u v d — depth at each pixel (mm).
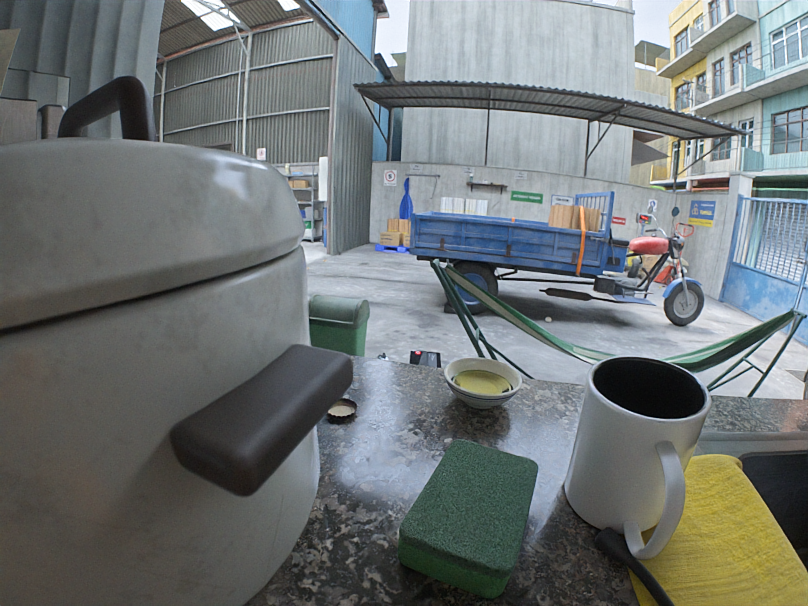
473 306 3204
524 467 208
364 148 6764
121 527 67
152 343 72
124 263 63
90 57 1381
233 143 8013
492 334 2802
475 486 193
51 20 1018
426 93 5598
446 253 3056
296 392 101
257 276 108
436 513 172
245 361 103
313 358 124
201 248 82
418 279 4585
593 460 182
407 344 2531
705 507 184
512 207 7110
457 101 6211
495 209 7205
